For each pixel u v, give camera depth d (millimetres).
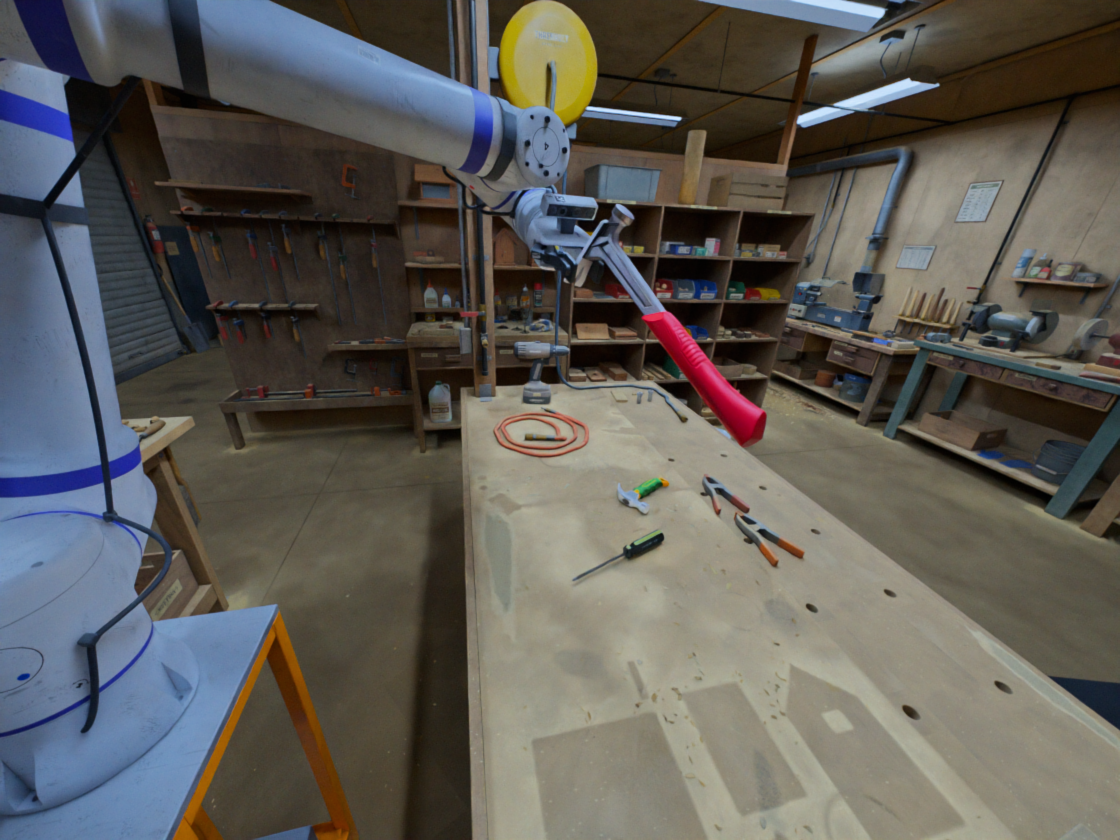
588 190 2784
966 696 632
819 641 710
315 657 1526
